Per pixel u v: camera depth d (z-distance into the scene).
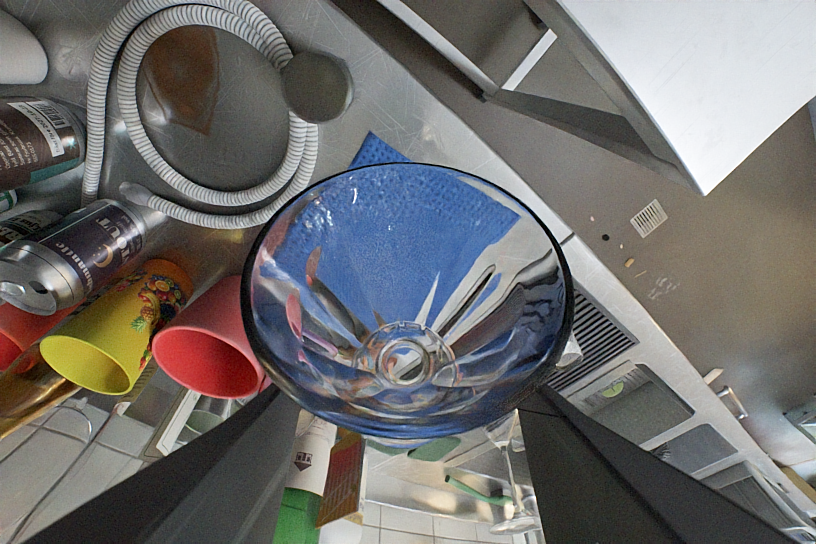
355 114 0.240
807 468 3.976
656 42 0.184
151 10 0.182
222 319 0.252
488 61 0.979
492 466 0.666
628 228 1.347
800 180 1.227
